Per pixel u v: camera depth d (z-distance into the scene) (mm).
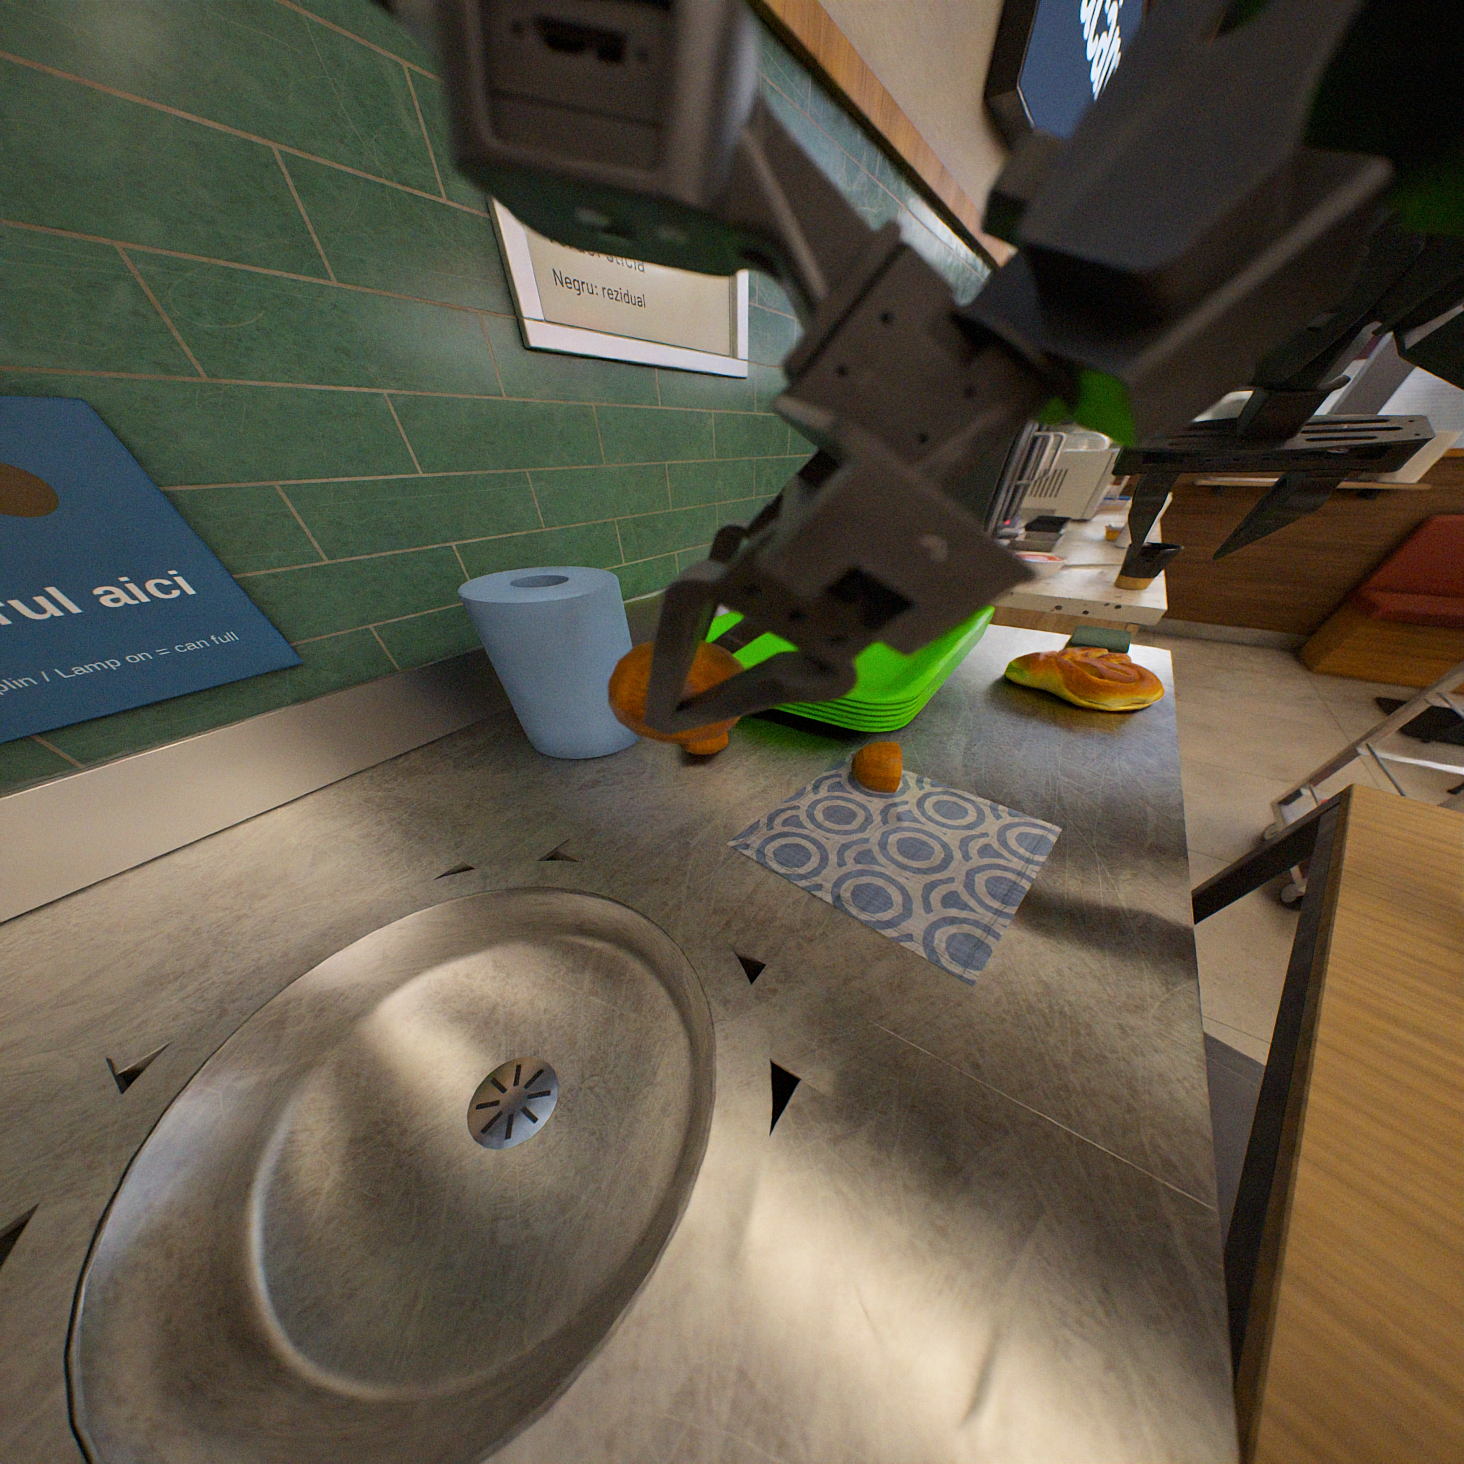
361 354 328
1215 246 67
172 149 241
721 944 284
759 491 753
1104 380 84
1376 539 2197
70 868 318
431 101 303
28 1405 149
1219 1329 160
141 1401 158
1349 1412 187
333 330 312
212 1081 233
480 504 431
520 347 402
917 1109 214
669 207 80
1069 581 1003
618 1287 193
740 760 452
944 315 94
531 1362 183
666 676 130
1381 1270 218
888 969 271
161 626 300
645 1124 267
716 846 355
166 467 283
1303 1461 178
